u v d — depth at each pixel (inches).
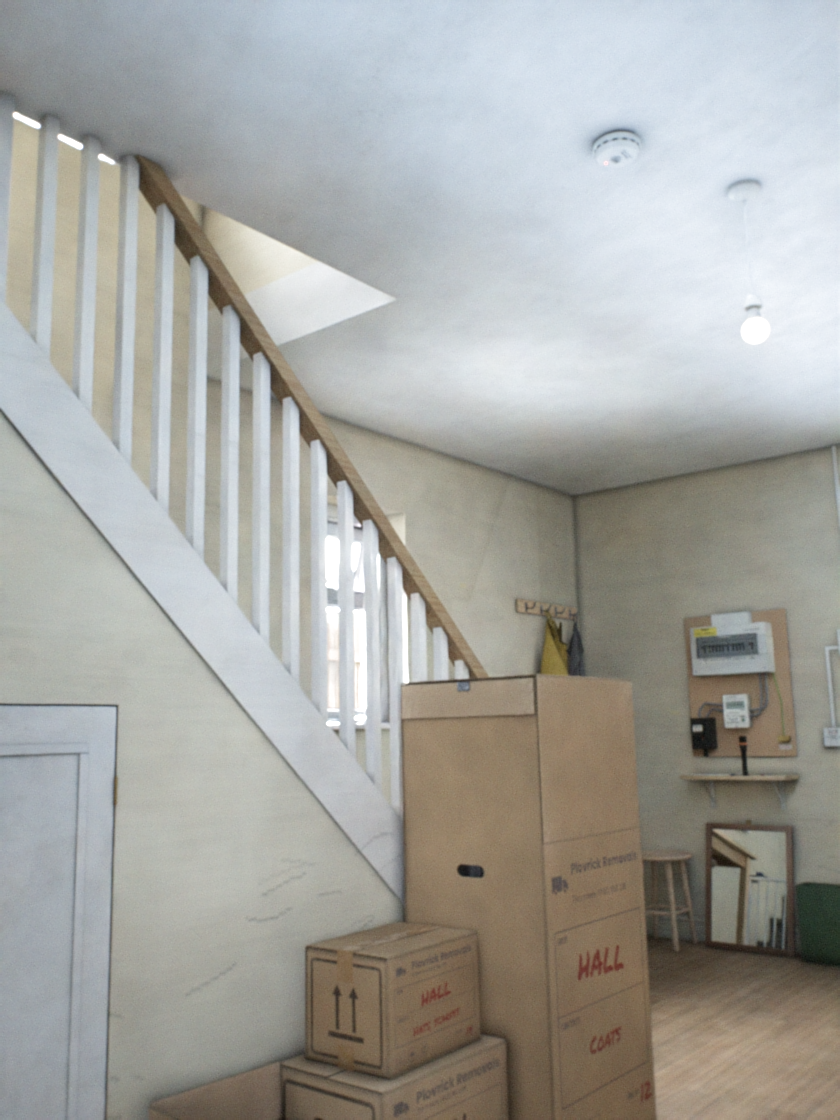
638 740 215.09
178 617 89.60
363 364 147.55
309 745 99.99
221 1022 88.14
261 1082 88.11
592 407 169.39
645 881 210.34
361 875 103.81
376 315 130.44
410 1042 88.39
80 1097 77.27
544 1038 94.54
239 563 151.97
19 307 128.77
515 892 98.43
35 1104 74.50
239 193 100.55
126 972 81.59
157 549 88.76
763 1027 142.28
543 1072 94.20
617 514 224.77
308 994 92.41
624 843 109.03
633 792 112.02
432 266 117.12
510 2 75.05
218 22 76.49
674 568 214.35
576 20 77.10
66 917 78.22
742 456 201.97
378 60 81.18
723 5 75.83
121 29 77.02
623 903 107.28
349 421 174.13
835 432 186.81
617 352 144.98
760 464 204.78
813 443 193.77
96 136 90.57
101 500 84.95
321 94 85.32
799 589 196.74
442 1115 88.17
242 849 92.30
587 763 105.11
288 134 90.88
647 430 183.06
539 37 78.90
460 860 103.12
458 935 96.35
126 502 86.86
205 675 91.51
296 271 138.92
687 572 212.32
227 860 90.83
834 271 120.62
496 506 207.68
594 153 93.11
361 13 75.86
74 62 80.65
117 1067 79.93
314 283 136.19
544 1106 93.72
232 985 89.54
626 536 222.66
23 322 128.94
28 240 130.99
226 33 77.70
